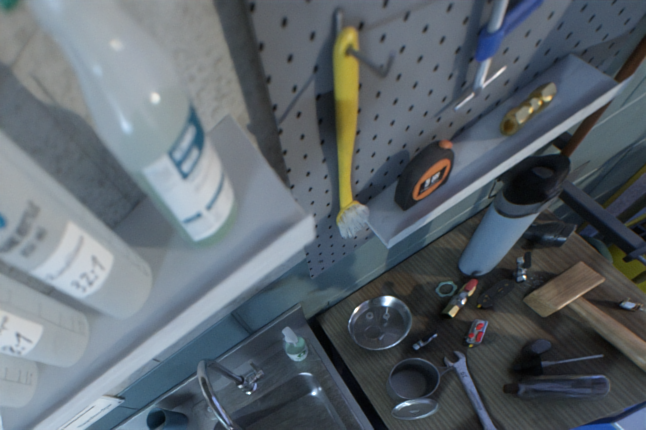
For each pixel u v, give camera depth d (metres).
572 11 0.340
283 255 0.267
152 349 0.314
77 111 0.260
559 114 0.385
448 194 0.429
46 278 0.250
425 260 0.721
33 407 0.389
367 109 0.343
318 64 0.284
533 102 0.378
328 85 0.304
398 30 0.287
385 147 0.400
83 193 0.319
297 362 0.807
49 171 0.290
